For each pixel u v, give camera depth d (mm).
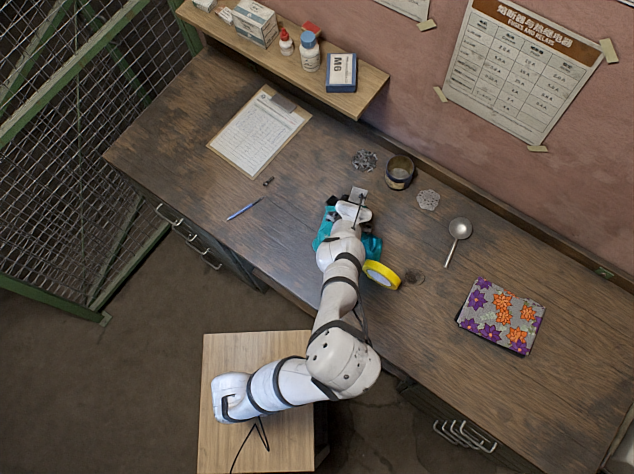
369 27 1207
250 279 2147
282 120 1672
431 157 1522
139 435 2194
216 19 1408
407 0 1053
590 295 1420
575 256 1433
